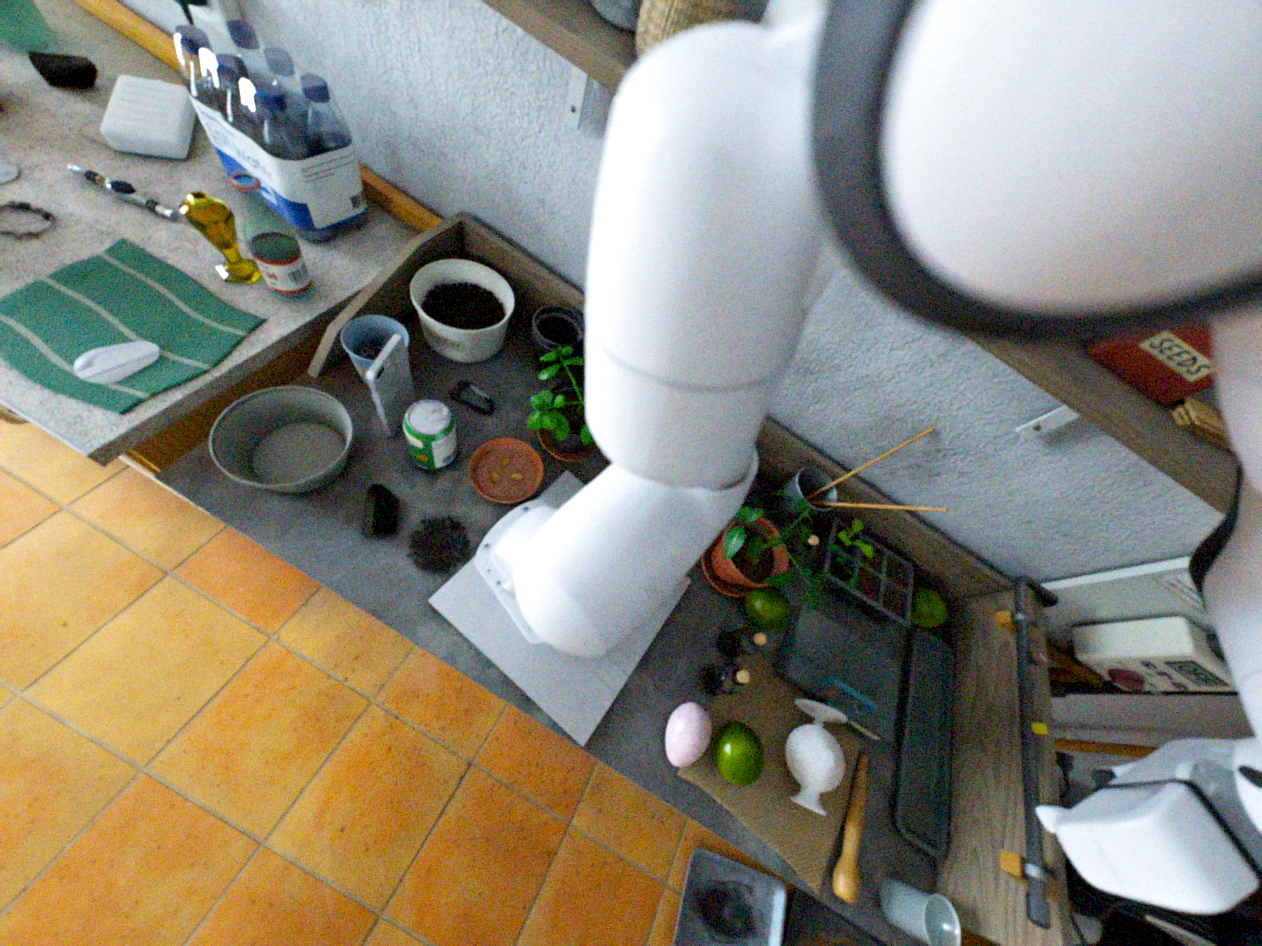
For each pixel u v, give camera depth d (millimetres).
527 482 708
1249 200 57
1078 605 773
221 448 540
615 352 197
